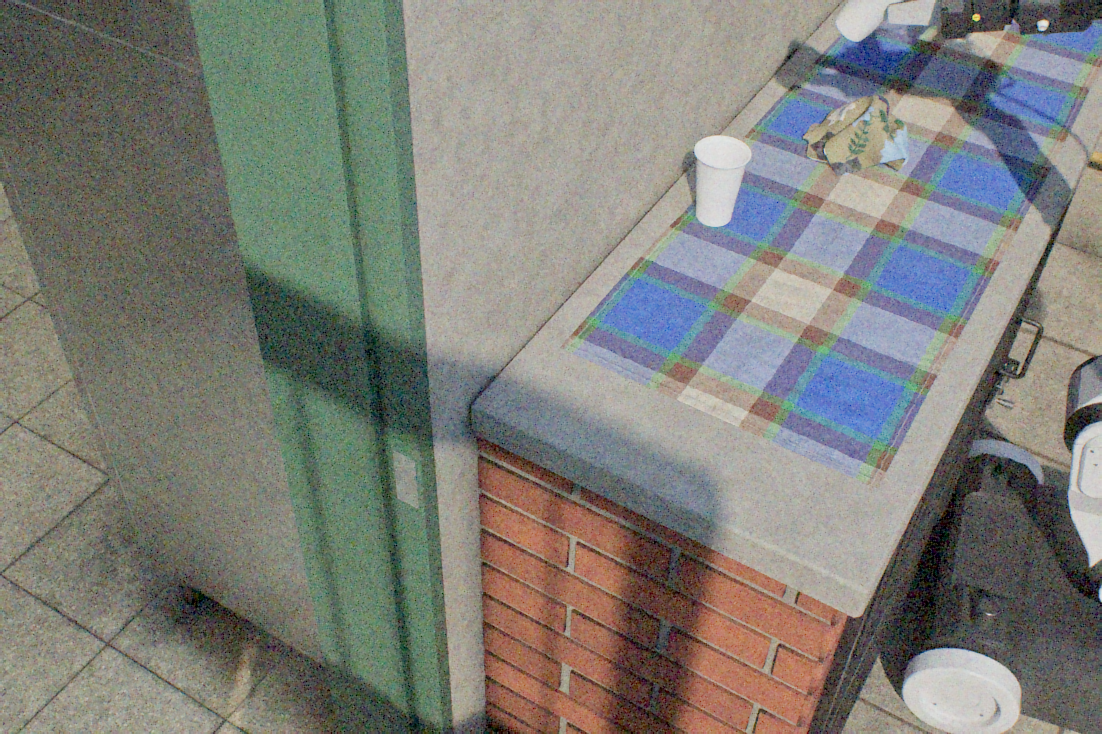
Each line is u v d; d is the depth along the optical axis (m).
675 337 1.366
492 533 1.461
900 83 1.773
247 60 0.994
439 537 1.356
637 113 1.392
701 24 1.460
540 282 1.336
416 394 1.167
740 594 1.256
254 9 0.951
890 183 1.592
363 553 1.430
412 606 1.445
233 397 1.679
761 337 1.369
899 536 1.197
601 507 1.296
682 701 1.456
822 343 1.365
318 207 1.064
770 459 1.238
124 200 1.515
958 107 1.730
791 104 1.721
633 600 1.373
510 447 1.291
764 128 1.678
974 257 1.484
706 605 1.313
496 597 1.554
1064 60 1.834
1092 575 2.098
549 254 1.327
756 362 1.340
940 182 1.596
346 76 0.941
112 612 2.316
